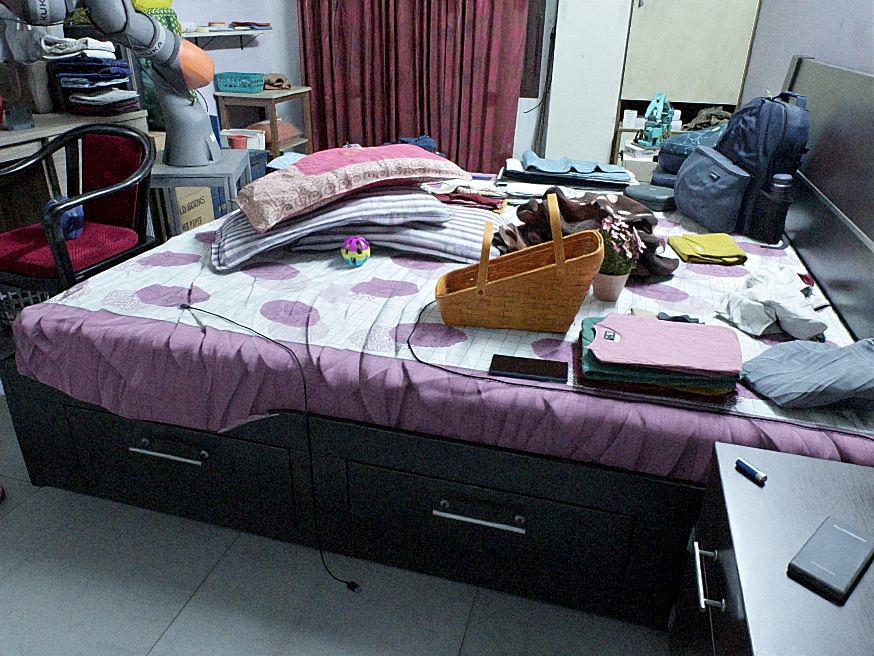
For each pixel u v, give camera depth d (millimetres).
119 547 1543
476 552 1397
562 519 1295
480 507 1341
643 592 1318
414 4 4203
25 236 2101
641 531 1256
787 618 772
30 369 1531
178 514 1637
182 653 1293
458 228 1958
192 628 1345
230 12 4228
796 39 2779
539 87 4357
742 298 1558
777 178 2032
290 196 1783
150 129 3069
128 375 1452
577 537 1304
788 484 994
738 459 1026
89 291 1677
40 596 1412
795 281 1645
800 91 2335
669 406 1226
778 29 3155
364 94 4558
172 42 2321
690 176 2254
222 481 1523
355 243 1828
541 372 1313
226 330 1484
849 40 2094
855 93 1786
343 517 1464
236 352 1407
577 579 1351
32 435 1646
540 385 1287
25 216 2509
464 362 1366
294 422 1382
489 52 4235
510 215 2364
